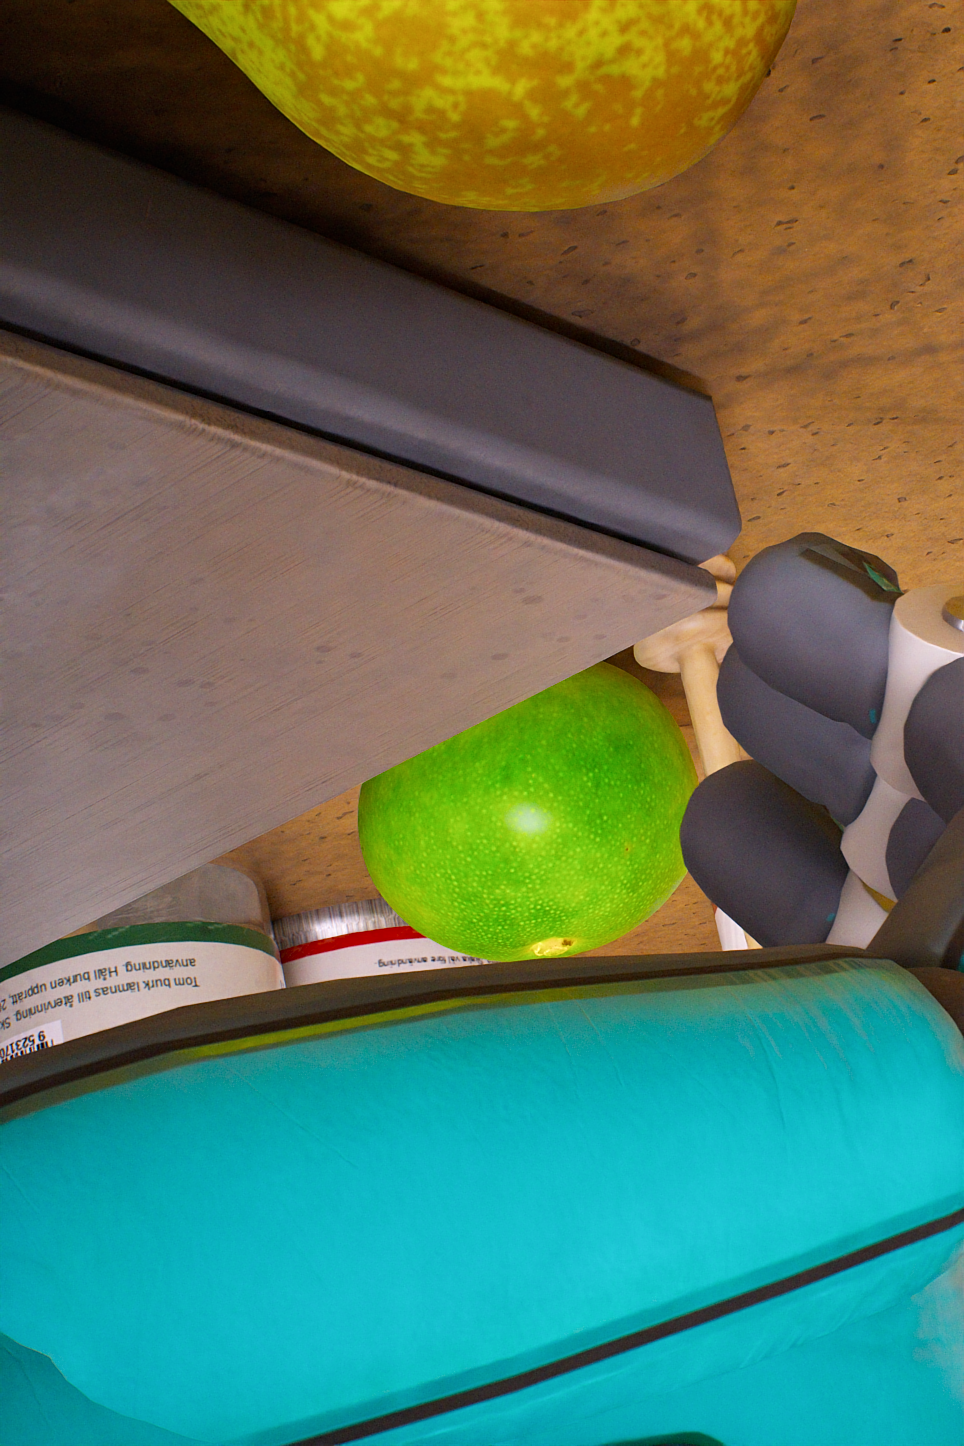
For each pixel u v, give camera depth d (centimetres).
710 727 52.0
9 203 36.2
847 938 17.5
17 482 38.5
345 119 30.8
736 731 17.2
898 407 51.9
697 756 65.3
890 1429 11.5
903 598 15.2
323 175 41.4
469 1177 10.0
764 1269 10.8
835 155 43.9
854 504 55.1
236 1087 9.9
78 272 36.8
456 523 42.4
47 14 36.8
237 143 40.2
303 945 68.7
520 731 54.9
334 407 40.4
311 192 41.7
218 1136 9.7
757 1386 11.1
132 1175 9.5
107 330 37.3
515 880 54.9
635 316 47.0
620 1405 10.7
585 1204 10.3
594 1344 10.3
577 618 46.4
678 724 63.3
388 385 41.1
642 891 56.0
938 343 50.0
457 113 30.4
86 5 36.8
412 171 31.3
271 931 68.9
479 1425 10.2
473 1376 10.1
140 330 37.6
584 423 44.8
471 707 48.7
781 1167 10.8
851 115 43.0
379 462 41.2
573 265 45.1
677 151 31.9
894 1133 11.1
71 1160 9.5
